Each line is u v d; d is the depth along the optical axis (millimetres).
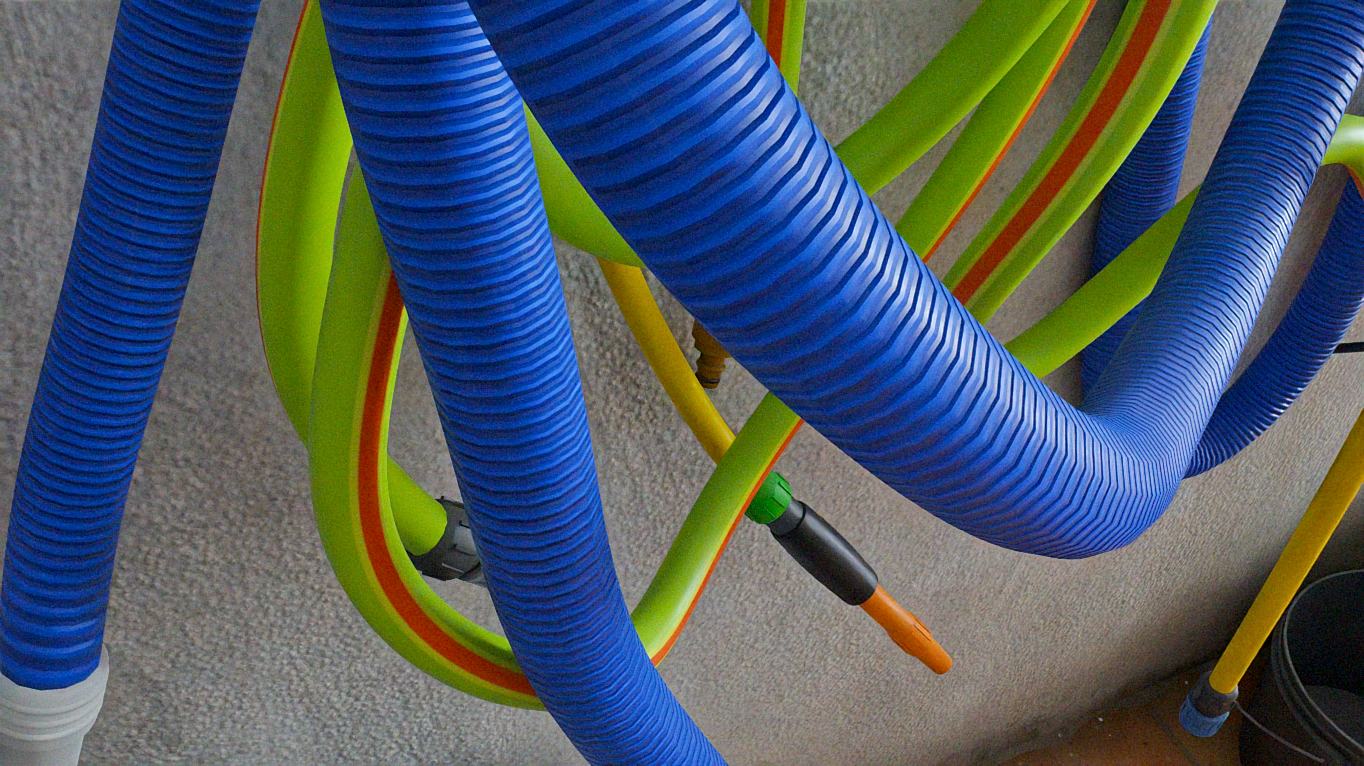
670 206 226
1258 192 548
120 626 707
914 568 1040
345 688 837
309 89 376
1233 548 1298
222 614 737
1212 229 544
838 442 279
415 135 292
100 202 452
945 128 491
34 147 507
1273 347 982
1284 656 1245
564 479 374
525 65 218
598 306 700
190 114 439
